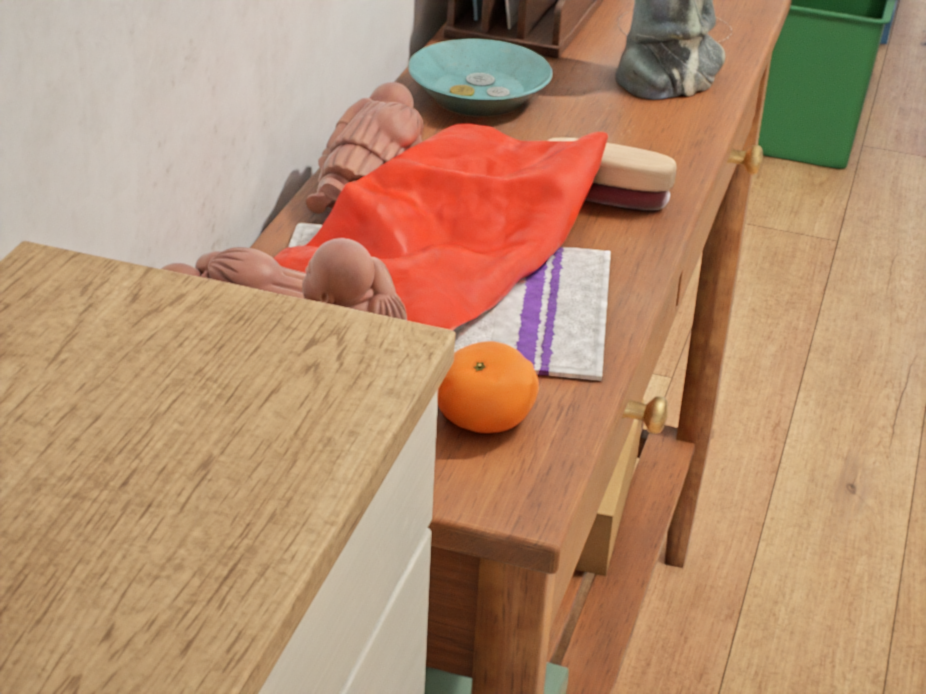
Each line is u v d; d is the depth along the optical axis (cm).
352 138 137.7
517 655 111.2
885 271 297.8
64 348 88.0
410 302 121.3
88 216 109.7
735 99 160.8
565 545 105.7
